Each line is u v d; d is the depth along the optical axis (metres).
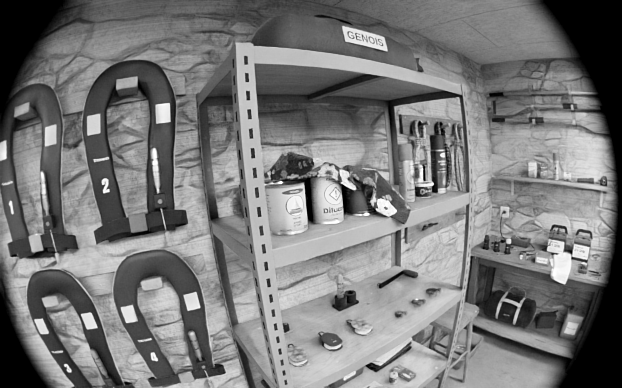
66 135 0.666
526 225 1.808
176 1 0.778
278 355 0.630
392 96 1.198
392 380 1.084
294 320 1.055
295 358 0.788
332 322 1.017
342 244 0.689
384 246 1.410
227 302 1.022
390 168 1.368
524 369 1.308
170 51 0.813
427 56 1.480
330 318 1.046
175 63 0.831
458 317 1.096
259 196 0.568
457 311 1.132
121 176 0.793
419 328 0.928
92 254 0.756
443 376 1.162
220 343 1.024
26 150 0.578
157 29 0.770
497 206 2.053
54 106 0.575
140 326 0.791
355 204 0.819
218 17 0.874
